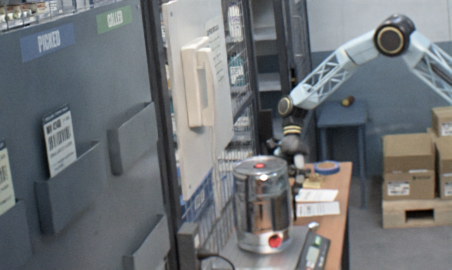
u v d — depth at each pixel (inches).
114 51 55.74
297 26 181.18
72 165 44.54
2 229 35.79
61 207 42.46
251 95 110.01
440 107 170.02
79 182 45.26
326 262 71.10
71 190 44.03
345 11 186.22
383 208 149.70
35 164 41.86
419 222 147.30
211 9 86.36
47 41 44.94
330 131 187.62
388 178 152.60
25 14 168.63
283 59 149.68
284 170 71.96
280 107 86.36
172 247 66.14
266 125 112.73
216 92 72.06
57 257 43.18
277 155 84.12
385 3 181.62
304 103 83.55
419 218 149.50
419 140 160.03
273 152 198.14
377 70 184.07
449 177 145.72
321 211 85.85
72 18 48.88
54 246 42.97
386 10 181.69
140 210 58.02
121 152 52.68
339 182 95.51
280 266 67.60
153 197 61.39
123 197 54.70
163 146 66.08
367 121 186.44
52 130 43.44
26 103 41.60
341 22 186.96
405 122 182.17
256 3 195.97
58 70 46.07
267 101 197.40
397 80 182.09
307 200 90.64
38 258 40.87
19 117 40.65
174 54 69.82
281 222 71.10
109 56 54.65
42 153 42.85
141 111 57.67
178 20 72.21
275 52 195.22
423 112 179.92
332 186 94.40
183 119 70.87
